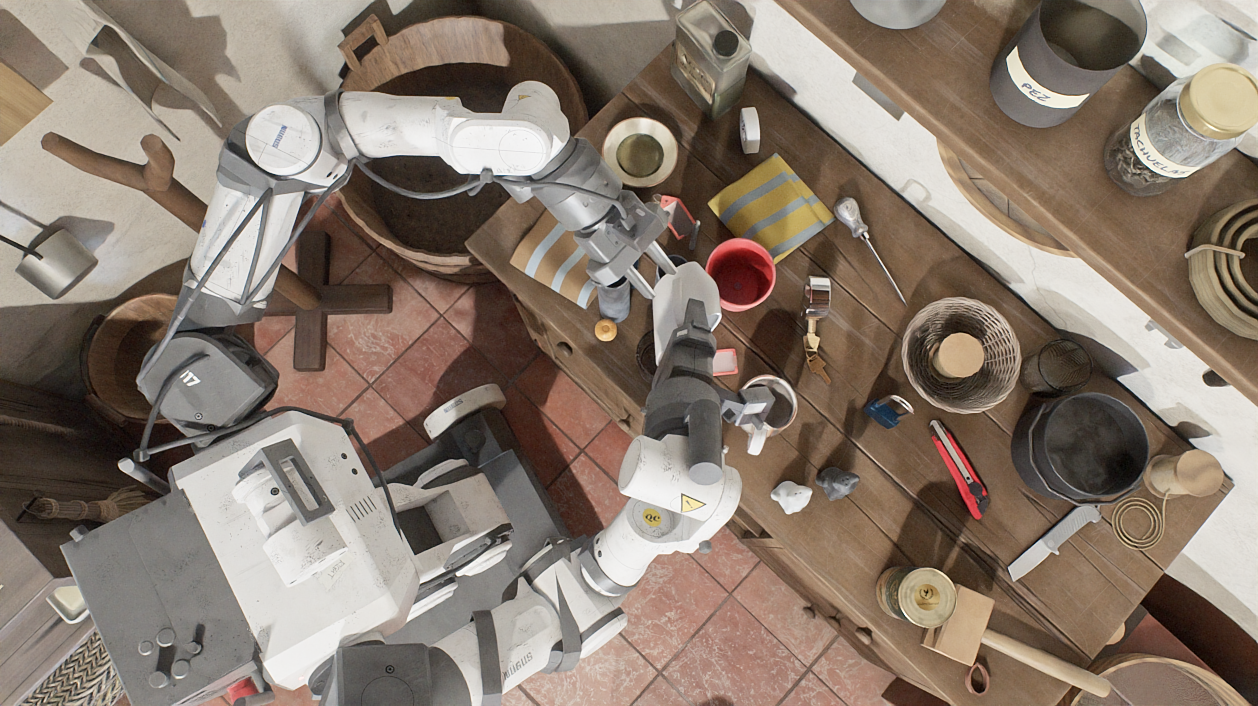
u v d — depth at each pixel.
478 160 1.018
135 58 1.648
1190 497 1.435
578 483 2.290
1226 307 0.888
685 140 1.549
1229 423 1.339
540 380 2.341
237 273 1.018
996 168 0.946
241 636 0.946
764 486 1.437
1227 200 0.939
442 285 2.389
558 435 2.313
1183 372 1.327
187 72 1.795
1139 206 0.938
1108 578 1.411
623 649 2.213
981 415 1.460
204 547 0.965
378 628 1.014
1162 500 1.434
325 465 1.018
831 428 1.455
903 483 1.438
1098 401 1.375
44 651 1.814
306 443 1.017
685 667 2.205
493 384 2.200
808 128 1.554
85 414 2.254
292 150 0.995
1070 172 0.945
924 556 1.417
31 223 1.766
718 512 0.980
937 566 1.414
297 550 0.876
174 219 2.094
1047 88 0.886
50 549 1.587
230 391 1.009
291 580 0.878
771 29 1.444
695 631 2.224
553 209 1.079
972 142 0.951
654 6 1.677
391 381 2.340
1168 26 0.902
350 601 0.977
